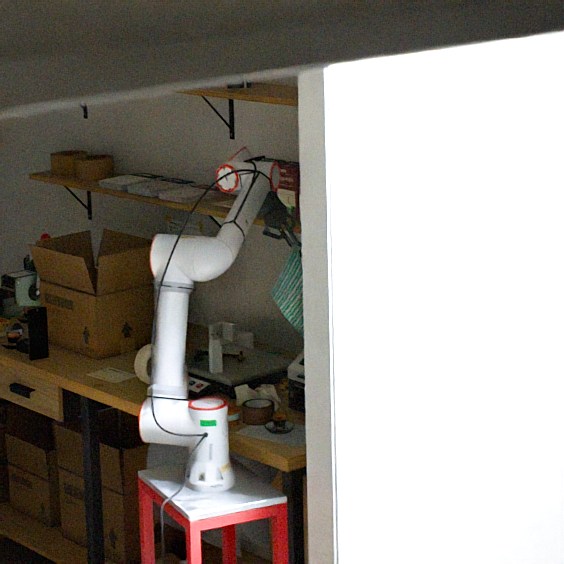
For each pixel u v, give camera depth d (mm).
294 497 4838
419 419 4702
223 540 5118
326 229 4403
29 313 5847
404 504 4703
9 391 6022
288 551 4878
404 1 2507
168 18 2239
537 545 5089
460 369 4784
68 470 6339
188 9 2258
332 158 4365
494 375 4878
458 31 2566
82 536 6237
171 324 4859
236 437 4957
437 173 4635
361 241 4483
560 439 5100
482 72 4702
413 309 4637
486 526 4932
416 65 4537
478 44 2611
